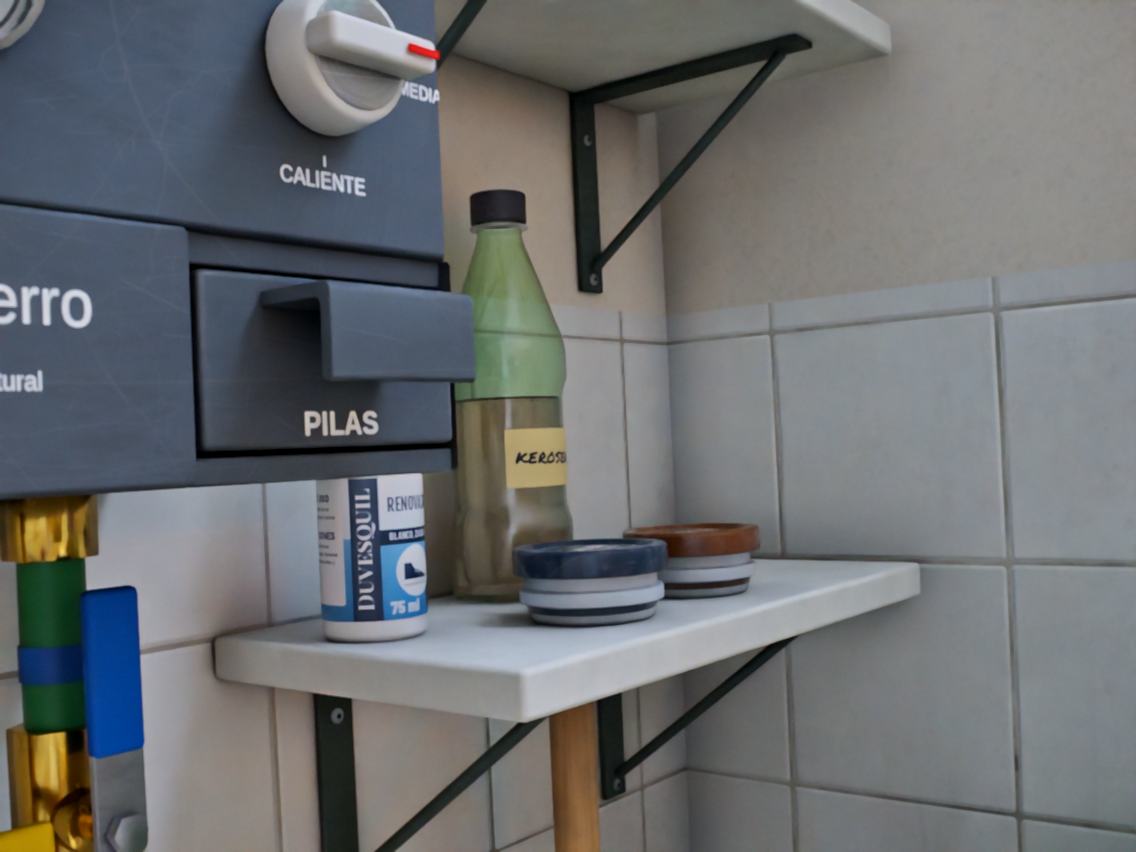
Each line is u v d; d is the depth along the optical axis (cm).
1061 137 69.4
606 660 47.5
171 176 28.2
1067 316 69.4
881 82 76.2
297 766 59.0
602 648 47.7
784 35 69.0
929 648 74.8
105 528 51.6
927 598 74.9
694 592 60.9
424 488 66.8
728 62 72.4
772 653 71.1
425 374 30.8
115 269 27.0
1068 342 69.4
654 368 85.2
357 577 51.2
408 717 65.0
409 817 64.7
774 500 81.5
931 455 74.6
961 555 73.5
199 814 54.5
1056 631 70.0
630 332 83.1
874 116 76.6
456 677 45.7
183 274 28.4
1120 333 67.6
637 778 81.3
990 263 72.1
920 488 75.1
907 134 75.2
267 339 30.1
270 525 58.5
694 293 85.2
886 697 76.6
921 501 75.1
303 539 60.0
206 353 28.7
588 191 79.3
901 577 70.5
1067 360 69.4
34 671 38.8
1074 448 69.3
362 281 33.5
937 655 74.5
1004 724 72.0
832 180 78.5
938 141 74.0
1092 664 68.8
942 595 74.3
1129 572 67.5
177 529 54.4
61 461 25.7
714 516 84.4
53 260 25.8
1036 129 70.3
